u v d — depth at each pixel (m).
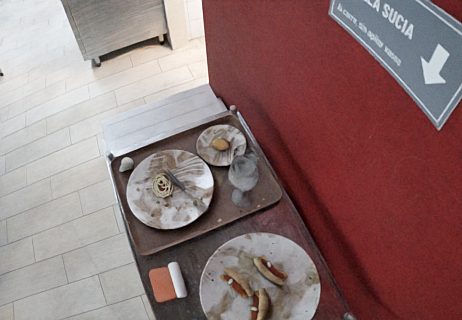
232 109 1.124
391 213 0.624
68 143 2.172
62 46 2.851
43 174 2.030
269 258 0.836
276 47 0.871
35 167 2.062
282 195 0.944
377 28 0.468
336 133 0.744
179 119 1.555
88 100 2.399
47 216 1.855
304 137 0.921
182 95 1.641
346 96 0.648
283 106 0.983
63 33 2.990
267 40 0.906
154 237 0.895
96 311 1.541
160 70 2.550
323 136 0.811
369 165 0.654
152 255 0.868
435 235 0.497
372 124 0.596
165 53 2.671
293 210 0.936
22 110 2.384
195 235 0.885
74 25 2.145
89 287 1.617
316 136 0.848
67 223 1.833
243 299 0.775
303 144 0.945
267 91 1.060
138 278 1.661
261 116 1.206
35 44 2.930
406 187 0.551
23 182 1.994
